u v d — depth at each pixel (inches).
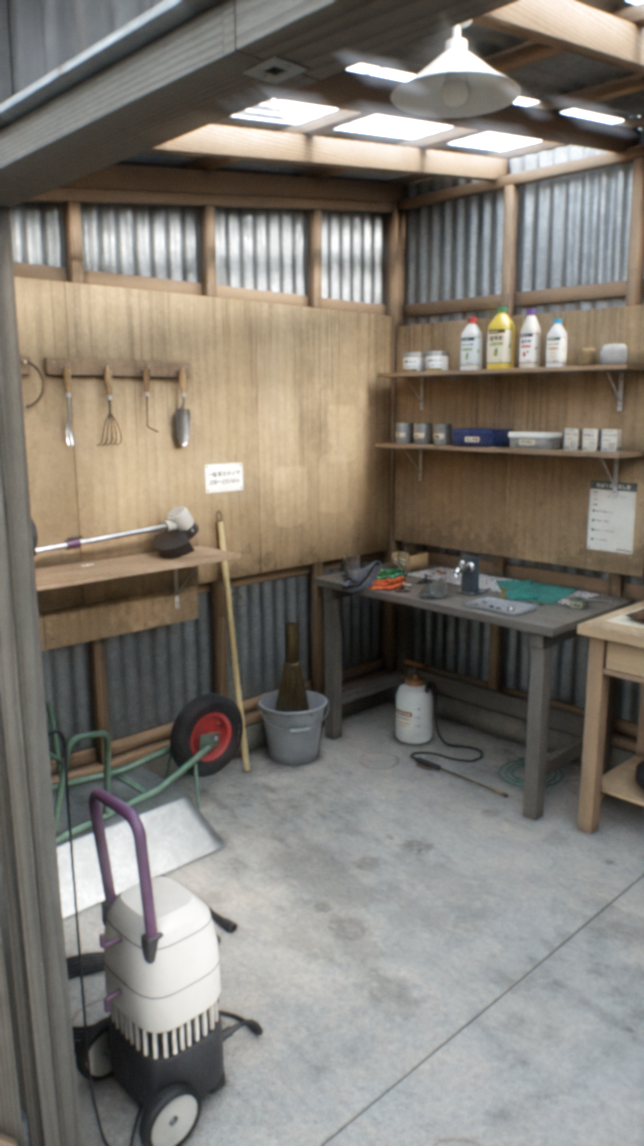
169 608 137.74
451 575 157.01
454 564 166.58
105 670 131.40
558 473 144.33
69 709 131.03
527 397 146.63
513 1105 75.51
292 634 147.02
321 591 162.63
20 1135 57.45
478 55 94.19
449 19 25.43
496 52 92.61
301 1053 81.92
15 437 51.62
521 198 145.87
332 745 157.32
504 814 130.37
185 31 29.39
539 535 148.82
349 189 153.42
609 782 126.24
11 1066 56.26
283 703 147.86
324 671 170.86
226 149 105.77
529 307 147.95
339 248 157.07
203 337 134.95
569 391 140.63
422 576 156.17
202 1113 74.77
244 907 106.27
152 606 135.36
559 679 153.89
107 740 108.40
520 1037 83.85
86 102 34.68
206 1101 76.10
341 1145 71.43
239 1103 75.89
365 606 176.78
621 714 145.60
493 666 160.78
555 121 114.00
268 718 147.51
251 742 154.64
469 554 165.39
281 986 91.60
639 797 121.30
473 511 158.53
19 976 56.92
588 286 137.94
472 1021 86.25
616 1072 79.17
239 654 154.62
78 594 125.77
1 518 51.24
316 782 141.83
